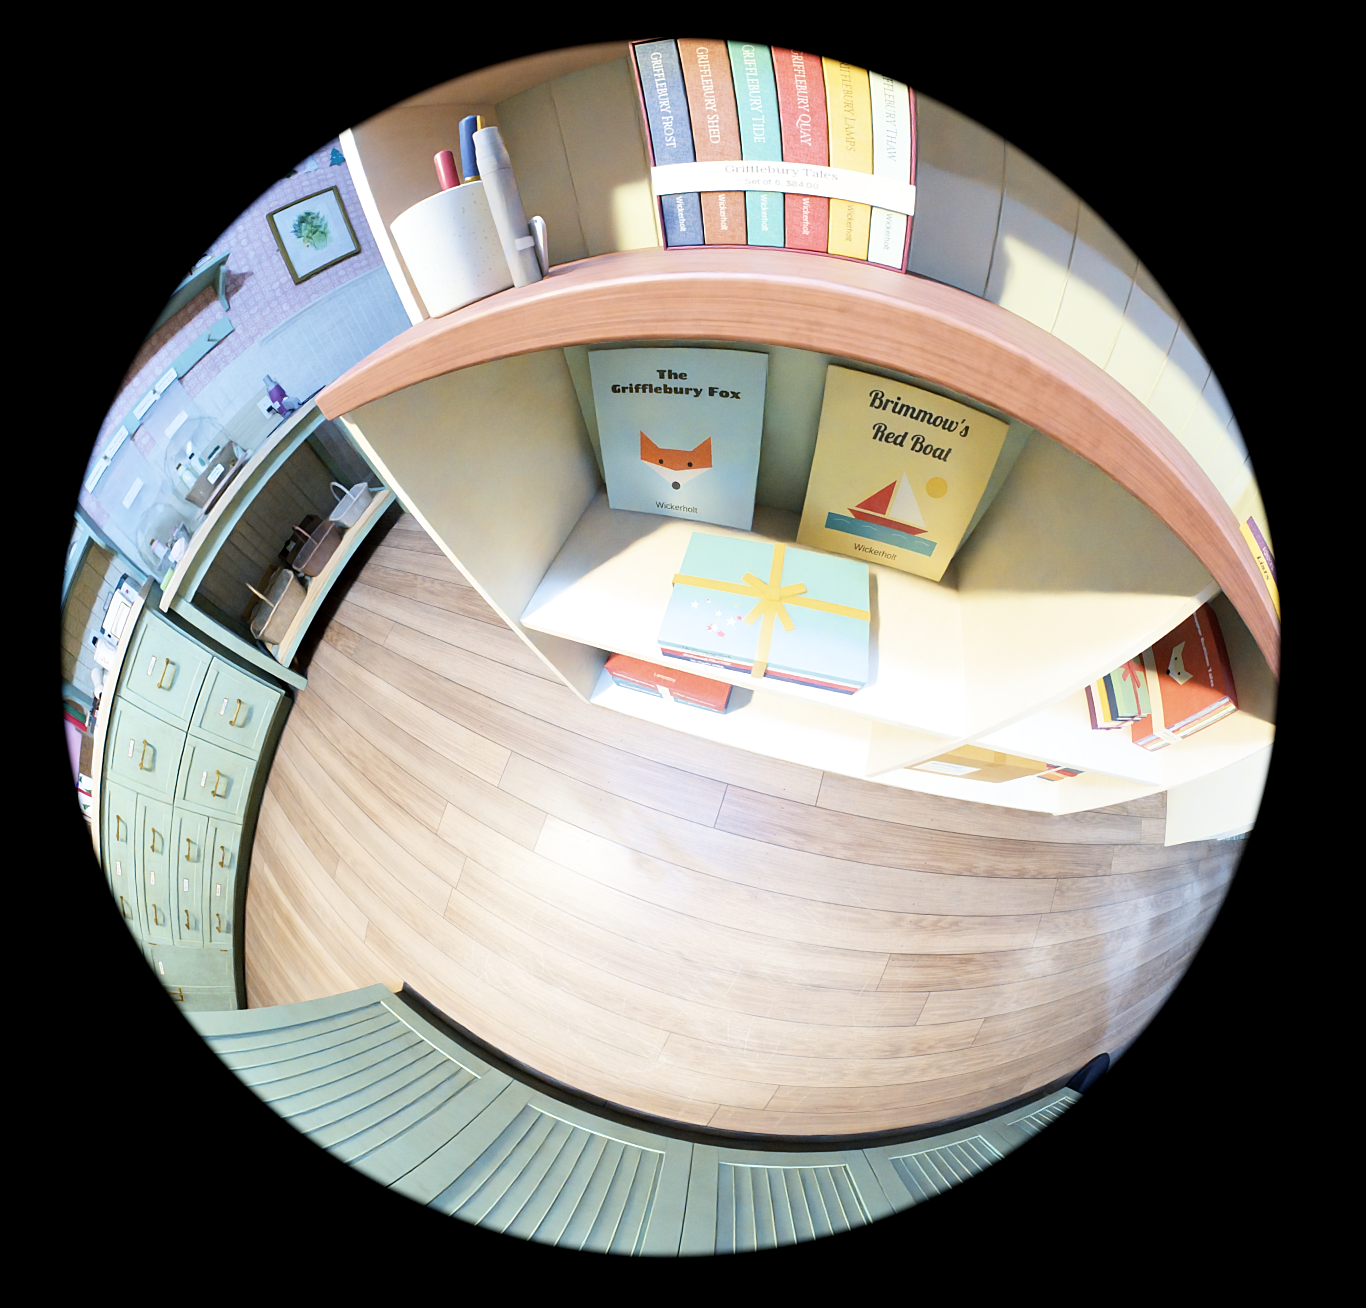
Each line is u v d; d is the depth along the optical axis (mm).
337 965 561
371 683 1034
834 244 123
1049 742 321
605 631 474
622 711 792
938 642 413
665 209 126
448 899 707
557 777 844
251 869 689
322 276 568
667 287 82
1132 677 252
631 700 801
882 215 88
